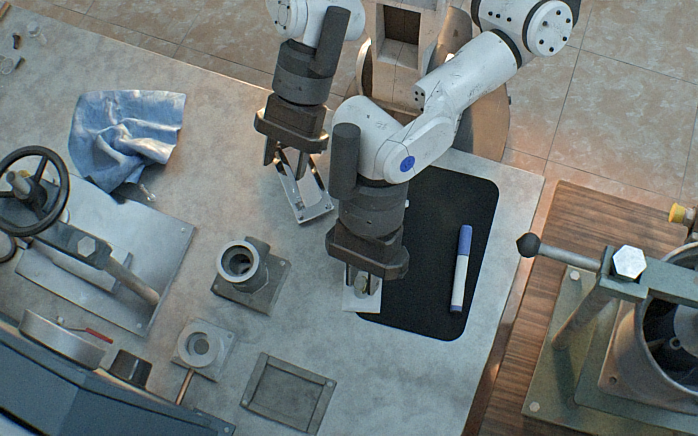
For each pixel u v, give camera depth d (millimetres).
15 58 1320
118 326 1081
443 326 1095
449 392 1050
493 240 1164
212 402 1033
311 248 1155
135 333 1067
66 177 890
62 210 874
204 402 1033
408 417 1031
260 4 2428
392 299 1114
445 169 1218
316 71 1067
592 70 2316
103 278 1087
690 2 2449
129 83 1294
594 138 2204
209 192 1197
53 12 2418
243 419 1023
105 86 1291
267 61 2323
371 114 945
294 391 1042
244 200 1191
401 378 1059
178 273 1129
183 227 1152
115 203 1169
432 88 956
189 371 1030
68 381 554
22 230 851
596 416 1019
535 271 1140
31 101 1275
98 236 1140
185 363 1042
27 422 534
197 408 1028
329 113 1269
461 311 1106
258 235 1163
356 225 973
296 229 1169
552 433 1019
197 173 1213
